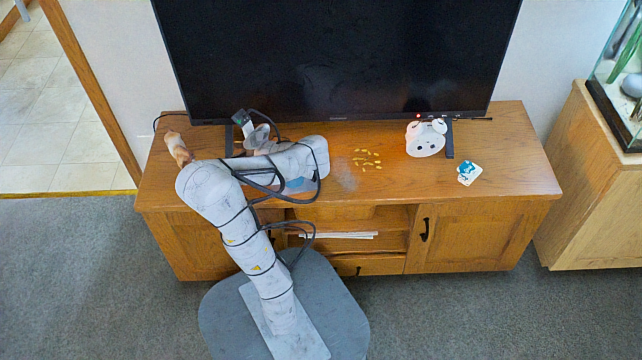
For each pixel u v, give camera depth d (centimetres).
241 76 136.3
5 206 212.4
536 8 141.7
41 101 259.1
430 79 138.9
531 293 180.7
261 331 141.5
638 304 176.7
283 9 119.9
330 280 153.0
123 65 154.1
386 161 150.6
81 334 173.4
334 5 119.4
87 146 235.9
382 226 159.6
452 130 151.1
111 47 148.5
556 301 178.3
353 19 122.7
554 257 174.6
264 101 143.9
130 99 165.6
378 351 167.7
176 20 121.4
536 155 151.1
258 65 133.4
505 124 160.4
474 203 144.0
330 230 159.1
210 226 151.0
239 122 114.1
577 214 156.8
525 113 163.8
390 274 178.7
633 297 178.5
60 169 226.3
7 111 254.4
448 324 173.5
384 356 166.5
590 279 183.9
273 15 121.2
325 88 140.6
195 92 140.4
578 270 186.5
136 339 172.0
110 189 217.7
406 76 137.9
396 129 159.8
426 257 169.7
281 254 159.6
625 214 151.1
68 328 175.0
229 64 132.8
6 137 241.4
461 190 142.6
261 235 99.8
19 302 182.0
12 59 285.3
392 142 155.9
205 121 149.8
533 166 148.1
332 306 147.3
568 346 167.2
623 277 184.0
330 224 160.5
